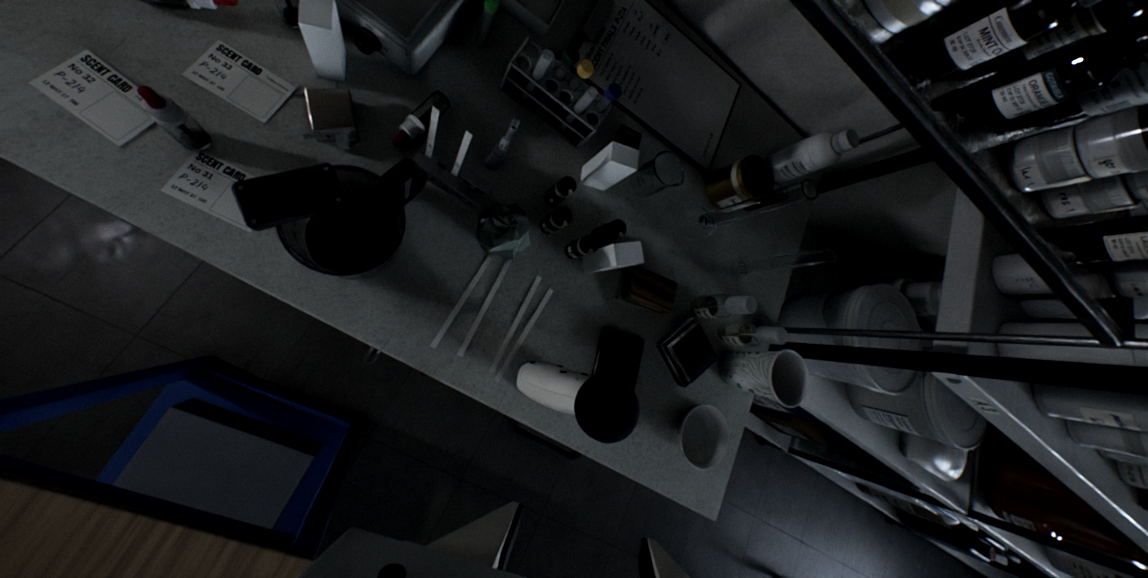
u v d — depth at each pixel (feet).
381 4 1.431
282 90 1.434
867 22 0.763
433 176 1.522
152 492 2.650
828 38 0.778
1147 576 2.820
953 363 1.618
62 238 3.229
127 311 3.323
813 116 2.545
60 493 1.357
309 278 1.386
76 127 1.199
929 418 2.718
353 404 3.879
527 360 1.658
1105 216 1.152
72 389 2.001
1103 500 2.032
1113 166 0.799
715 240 2.183
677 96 2.203
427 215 1.579
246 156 1.363
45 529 1.328
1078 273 1.008
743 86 2.464
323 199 1.116
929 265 3.192
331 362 3.856
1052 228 0.982
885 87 0.806
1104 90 0.916
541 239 1.764
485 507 4.229
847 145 2.037
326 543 3.636
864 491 5.790
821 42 2.147
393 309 1.480
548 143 1.848
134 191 1.232
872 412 3.112
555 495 4.549
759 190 2.015
